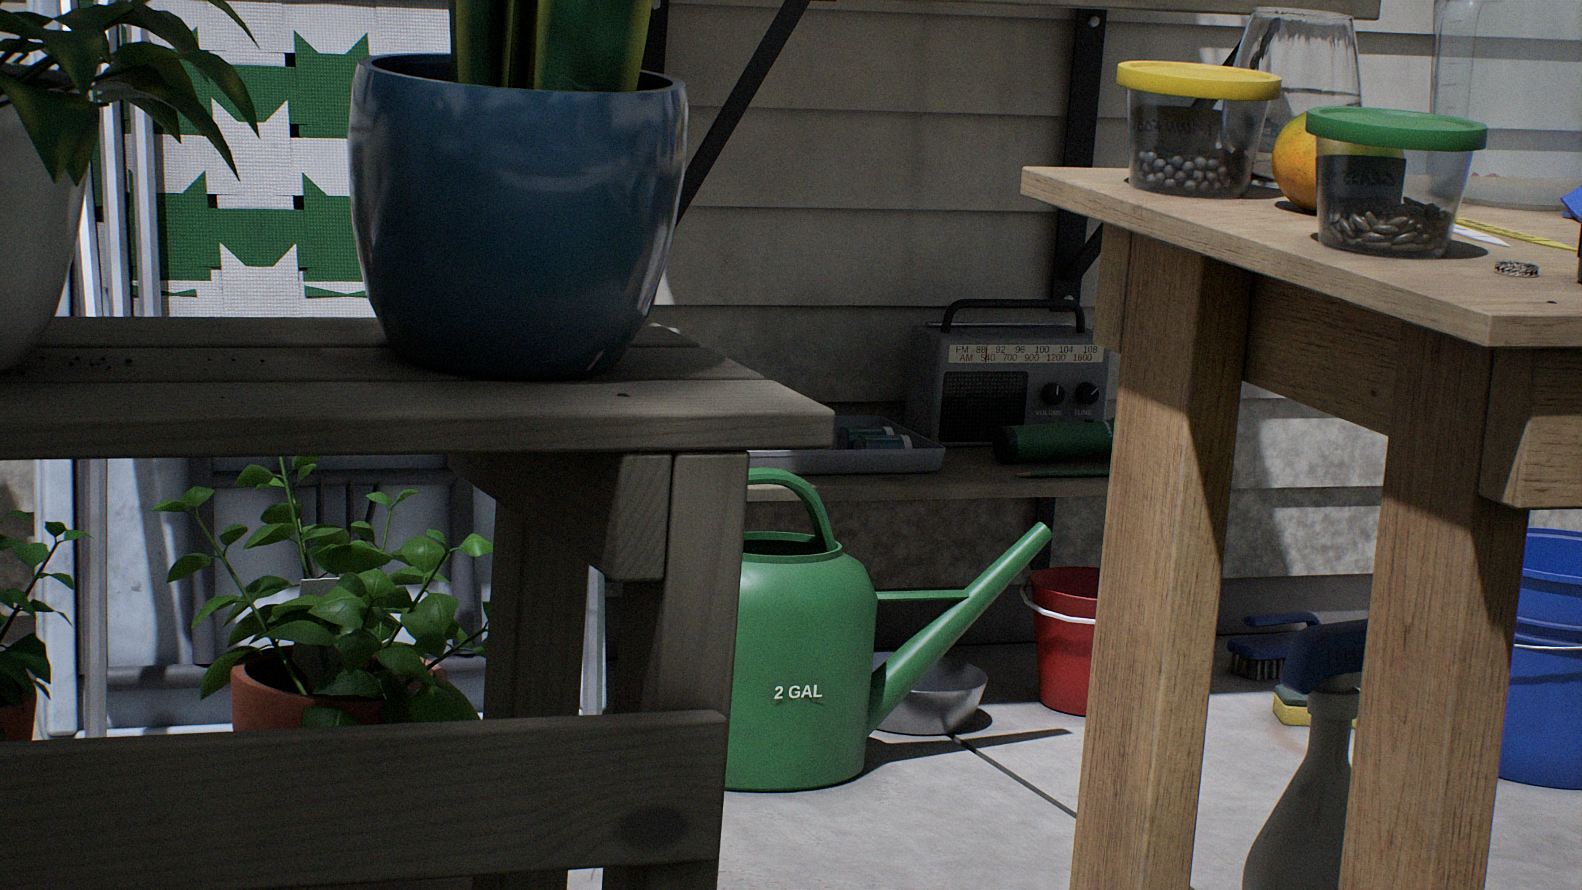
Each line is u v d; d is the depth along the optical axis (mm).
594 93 1632
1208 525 2225
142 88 1593
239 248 3603
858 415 4290
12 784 1527
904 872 3537
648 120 1653
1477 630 1947
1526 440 1887
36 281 1571
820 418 1663
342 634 1980
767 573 3731
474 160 1627
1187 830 2266
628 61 1677
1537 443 1890
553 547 1832
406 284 1661
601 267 1656
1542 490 1897
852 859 3565
